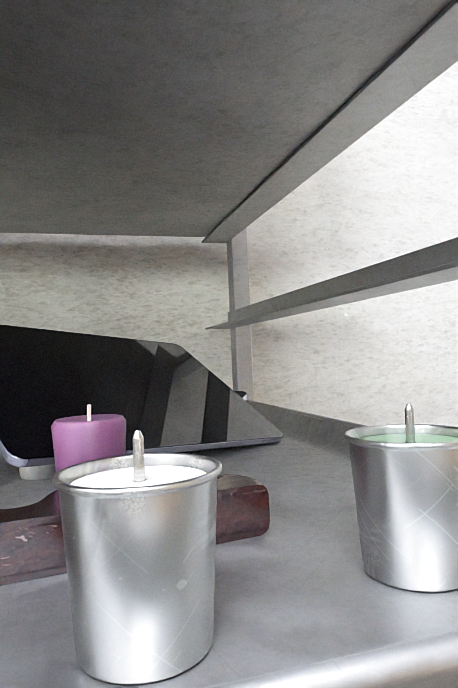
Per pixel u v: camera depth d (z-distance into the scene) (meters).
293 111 0.370
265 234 0.864
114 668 0.130
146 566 0.129
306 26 0.274
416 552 0.173
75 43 0.280
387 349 0.921
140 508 0.128
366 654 0.100
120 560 0.129
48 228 0.663
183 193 0.544
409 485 0.172
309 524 0.247
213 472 0.141
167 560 0.131
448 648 0.102
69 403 0.371
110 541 0.129
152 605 0.130
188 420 0.427
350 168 0.912
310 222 0.887
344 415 0.894
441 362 0.951
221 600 0.174
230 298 0.771
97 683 0.132
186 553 0.134
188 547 0.134
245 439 0.439
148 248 0.810
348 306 0.902
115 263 0.795
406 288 0.348
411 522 0.173
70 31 0.270
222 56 0.298
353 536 0.229
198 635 0.138
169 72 0.312
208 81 0.325
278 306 0.584
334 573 0.192
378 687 0.097
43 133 0.388
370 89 0.337
